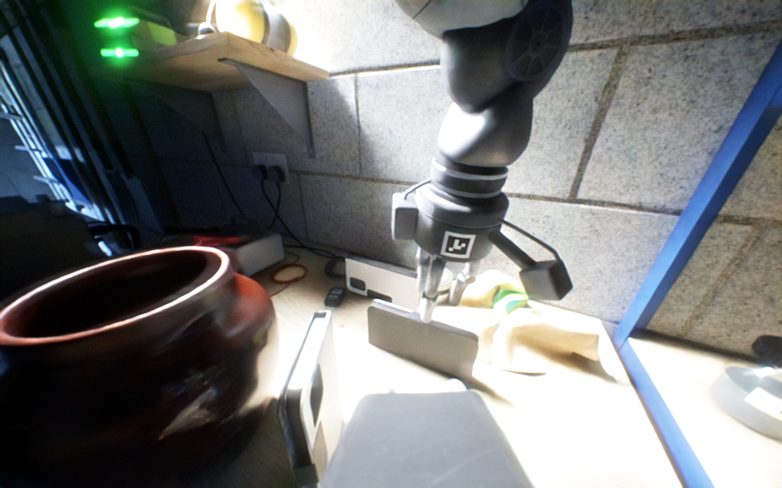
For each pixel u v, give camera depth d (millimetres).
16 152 1866
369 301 481
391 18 421
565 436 266
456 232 184
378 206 581
